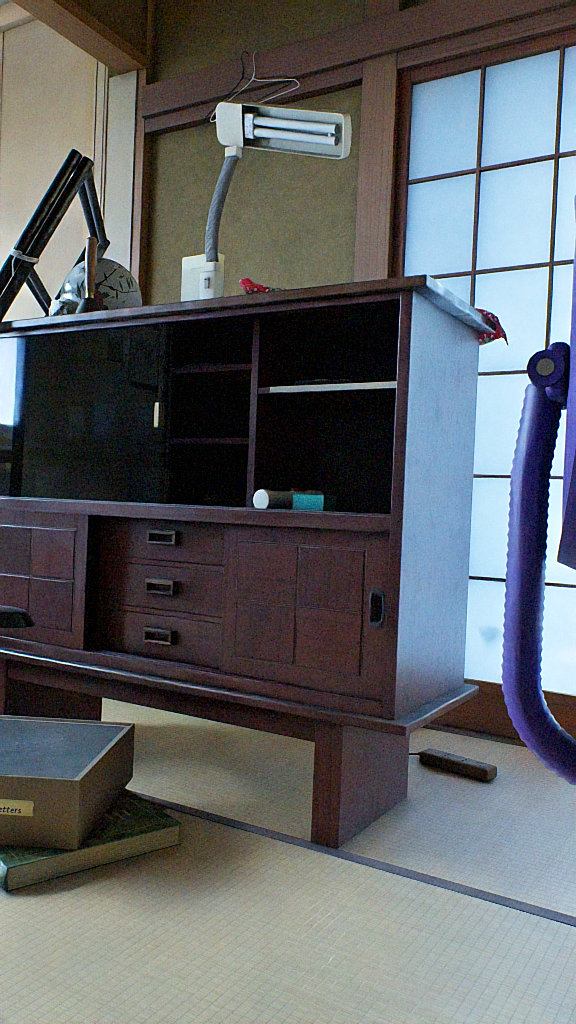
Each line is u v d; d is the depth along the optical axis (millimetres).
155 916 1151
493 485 2174
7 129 3105
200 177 2671
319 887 1258
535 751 703
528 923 1176
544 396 695
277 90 2454
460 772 1817
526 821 1563
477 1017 955
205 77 2594
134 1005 950
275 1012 947
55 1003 948
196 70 2682
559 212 2093
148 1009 944
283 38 2513
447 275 2228
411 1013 956
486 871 1340
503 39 2130
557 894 1271
